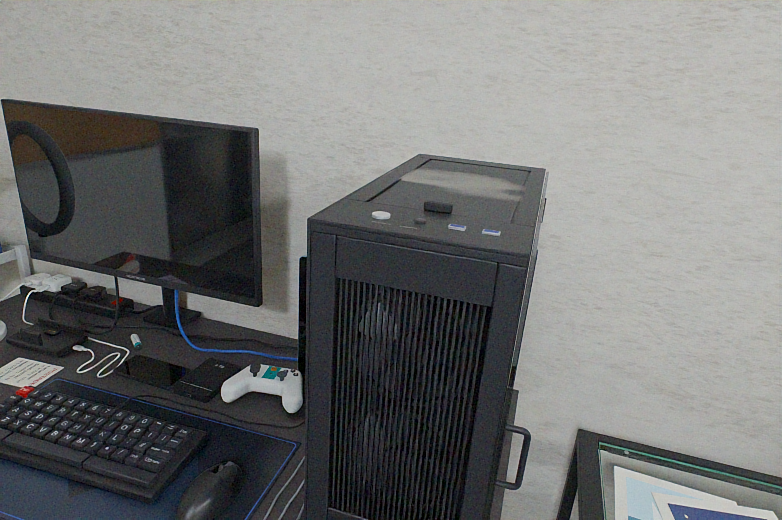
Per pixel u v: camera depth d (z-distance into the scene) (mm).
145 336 1135
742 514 772
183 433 815
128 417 841
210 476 726
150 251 989
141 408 908
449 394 533
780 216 824
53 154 983
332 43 949
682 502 786
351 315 511
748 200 830
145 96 1105
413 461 568
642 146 851
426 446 565
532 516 1157
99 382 973
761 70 770
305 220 1086
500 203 593
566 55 841
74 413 842
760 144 801
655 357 958
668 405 980
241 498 742
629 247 909
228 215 908
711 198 845
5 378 963
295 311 1170
